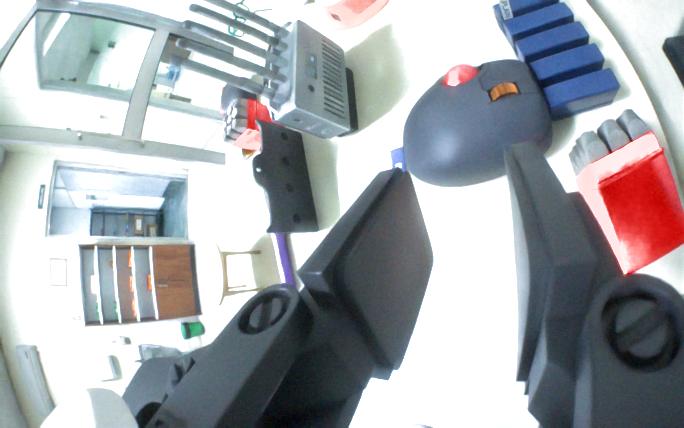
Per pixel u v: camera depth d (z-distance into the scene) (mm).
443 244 201
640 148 71
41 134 539
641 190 72
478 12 172
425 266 64
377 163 241
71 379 1384
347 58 279
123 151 909
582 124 127
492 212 175
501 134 132
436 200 206
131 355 2155
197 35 1302
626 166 78
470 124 142
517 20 127
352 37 275
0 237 989
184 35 1221
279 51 219
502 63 131
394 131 235
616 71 100
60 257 1721
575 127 131
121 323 1985
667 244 60
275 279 354
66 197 2861
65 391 1242
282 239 328
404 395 309
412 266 56
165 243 2920
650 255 68
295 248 325
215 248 328
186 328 2628
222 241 2306
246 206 420
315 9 331
